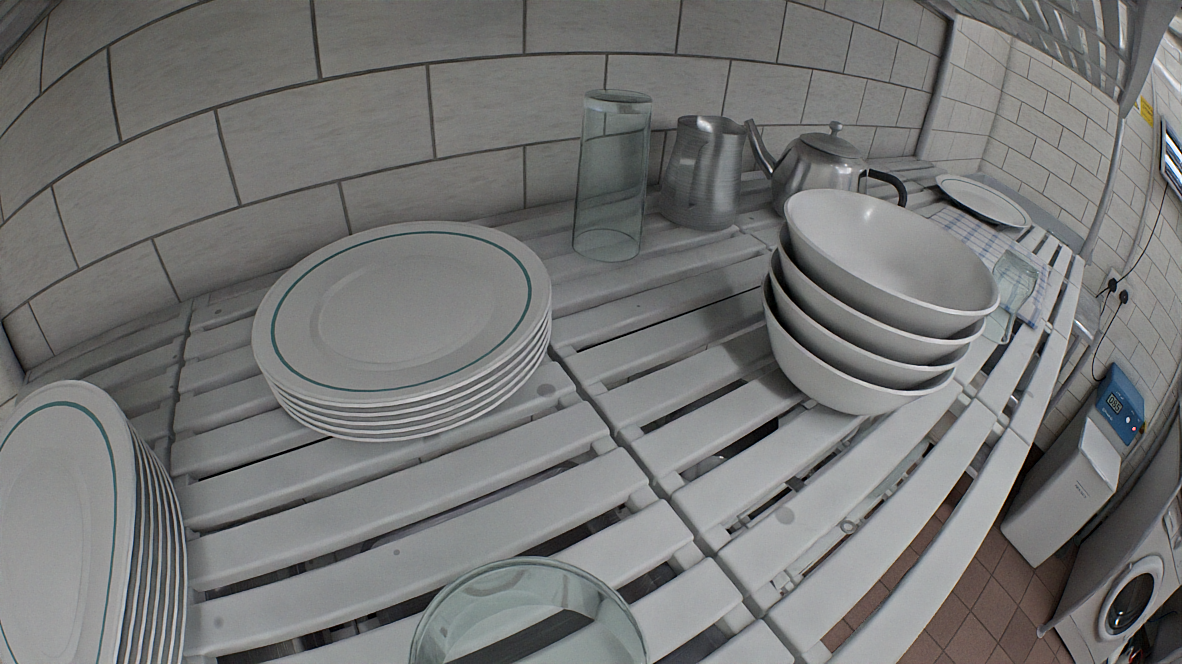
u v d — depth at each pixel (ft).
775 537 0.736
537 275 1.062
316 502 0.739
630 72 1.607
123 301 1.077
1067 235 3.271
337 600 0.606
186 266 1.170
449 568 0.675
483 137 1.492
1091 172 2.922
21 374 0.801
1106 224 2.914
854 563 0.685
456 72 1.307
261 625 0.543
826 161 1.507
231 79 0.958
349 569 0.651
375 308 1.000
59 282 0.872
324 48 1.058
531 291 1.022
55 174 0.705
